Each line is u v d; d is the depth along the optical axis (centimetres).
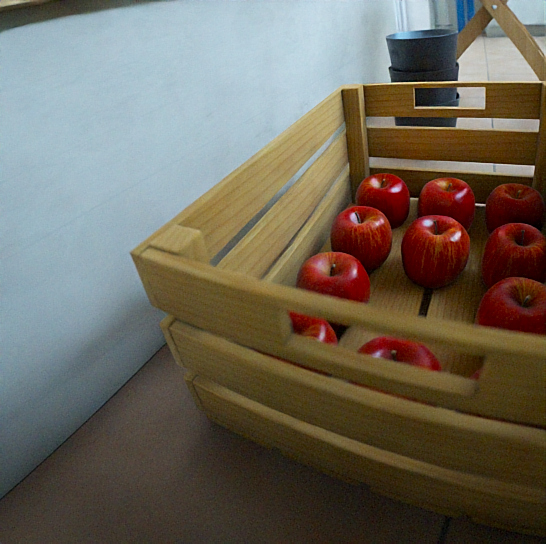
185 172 38.9
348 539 17.0
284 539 17.9
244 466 23.6
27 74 24.7
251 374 20.0
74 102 28.1
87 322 29.7
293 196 37.6
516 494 12.6
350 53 78.8
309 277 33.0
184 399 30.5
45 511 20.9
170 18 35.7
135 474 24.0
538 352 9.7
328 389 16.9
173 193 37.7
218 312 18.9
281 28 53.6
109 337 31.6
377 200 44.4
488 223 38.5
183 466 24.3
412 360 22.4
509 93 38.0
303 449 21.2
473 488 13.9
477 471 13.3
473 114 41.5
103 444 26.8
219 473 23.4
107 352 31.4
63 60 27.0
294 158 37.3
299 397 18.4
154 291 22.0
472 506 14.5
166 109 36.2
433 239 33.5
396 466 16.6
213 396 24.6
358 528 17.6
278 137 35.3
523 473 11.7
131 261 33.6
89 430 28.2
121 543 18.6
